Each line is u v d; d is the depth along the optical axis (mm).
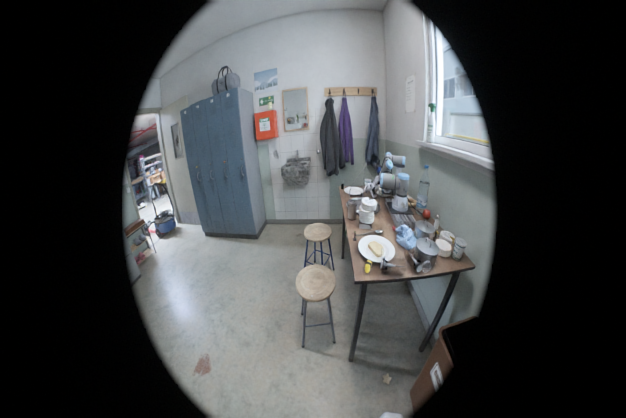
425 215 1013
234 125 1893
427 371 580
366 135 2177
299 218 2732
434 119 952
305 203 2631
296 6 1571
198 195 2311
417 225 838
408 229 836
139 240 1824
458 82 703
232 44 1917
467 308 627
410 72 1227
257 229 2446
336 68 1932
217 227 2458
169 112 2253
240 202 2246
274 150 2409
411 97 1288
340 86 2007
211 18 1380
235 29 1785
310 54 1905
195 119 1908
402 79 1416
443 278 906
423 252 649
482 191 572
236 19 1578
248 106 2061
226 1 1209
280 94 2133
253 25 1807
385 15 1499
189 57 1990
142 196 5615
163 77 2113
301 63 1960
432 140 997
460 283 721
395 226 993
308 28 1780
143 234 2050
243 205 2256
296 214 2715
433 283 1027
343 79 1970
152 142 7351
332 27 1741
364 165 2320
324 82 2016
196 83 2148
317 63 1938
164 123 2334
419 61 1038
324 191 2526
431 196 1102
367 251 813
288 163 2354
